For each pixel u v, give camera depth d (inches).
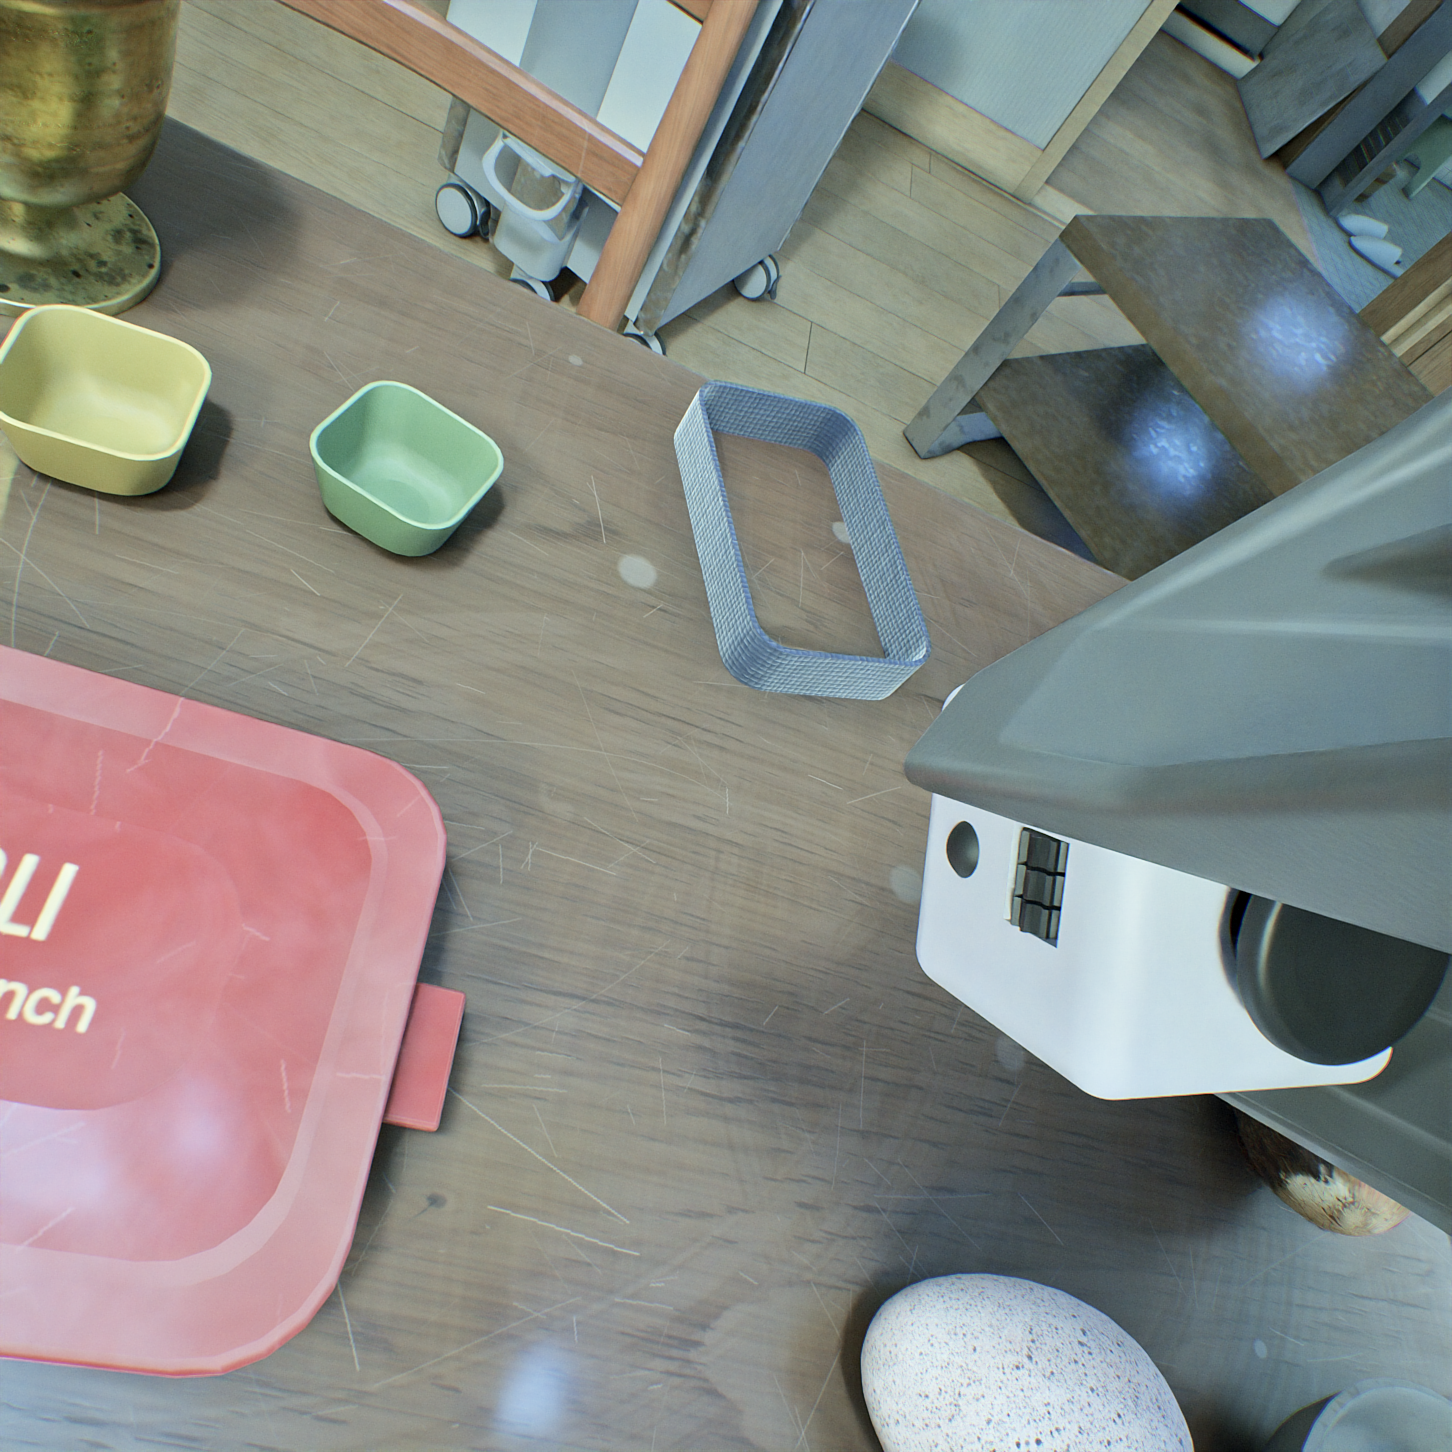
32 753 7.91
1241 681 2.81
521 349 15.58
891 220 86.89
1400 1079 3.75
